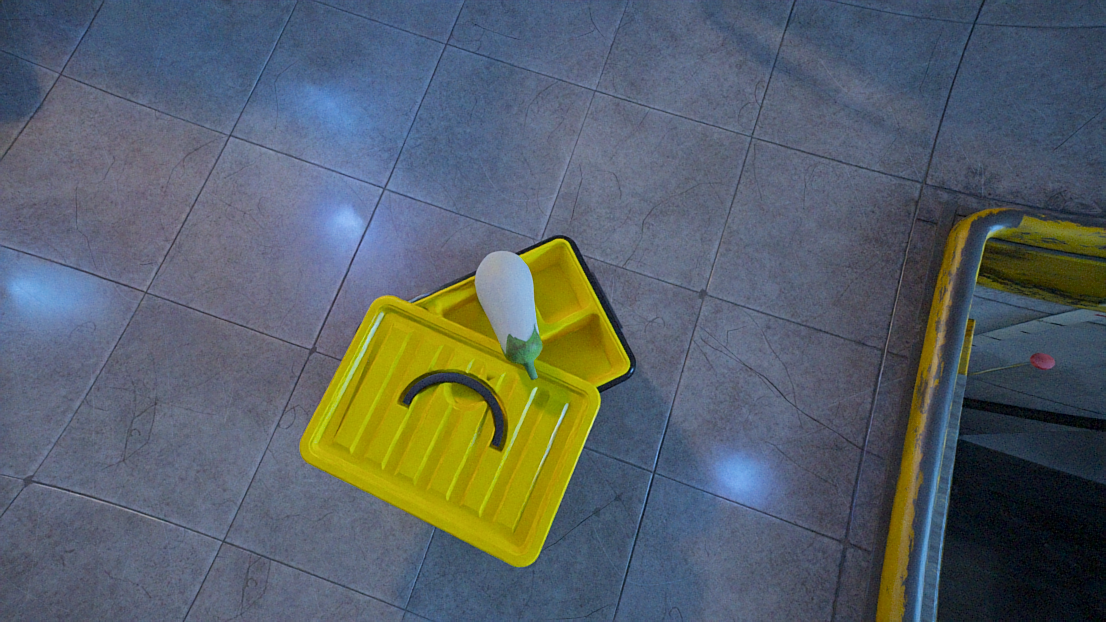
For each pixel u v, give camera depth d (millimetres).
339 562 830
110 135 995
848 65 1022
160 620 816
